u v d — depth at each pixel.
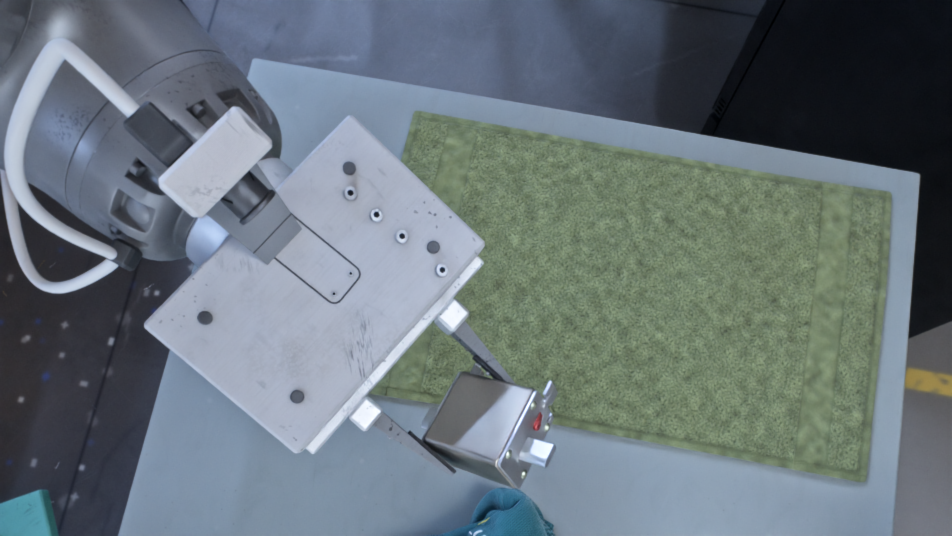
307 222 0.282
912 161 1.015
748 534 0.609
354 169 0.285
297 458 0.619
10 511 0.577
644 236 0.656
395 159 0.291
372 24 1.601
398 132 0.678
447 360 0.632
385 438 0.623
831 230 0.658
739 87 1.245
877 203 0.664
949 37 0.846
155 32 0.257
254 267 0.277
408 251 0.292
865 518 0.613
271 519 0.609
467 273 0.320
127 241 0.281
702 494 0.616
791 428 0.623
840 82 1.036
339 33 1.596
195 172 0.197
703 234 0.657
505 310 0.641
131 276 1.483
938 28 0.851
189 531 0.606
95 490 1.399
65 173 0.257
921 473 1.418
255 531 0.607
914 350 1.466
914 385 1.452
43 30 0.236
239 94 0.280
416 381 0.628
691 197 0.664
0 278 1.480
